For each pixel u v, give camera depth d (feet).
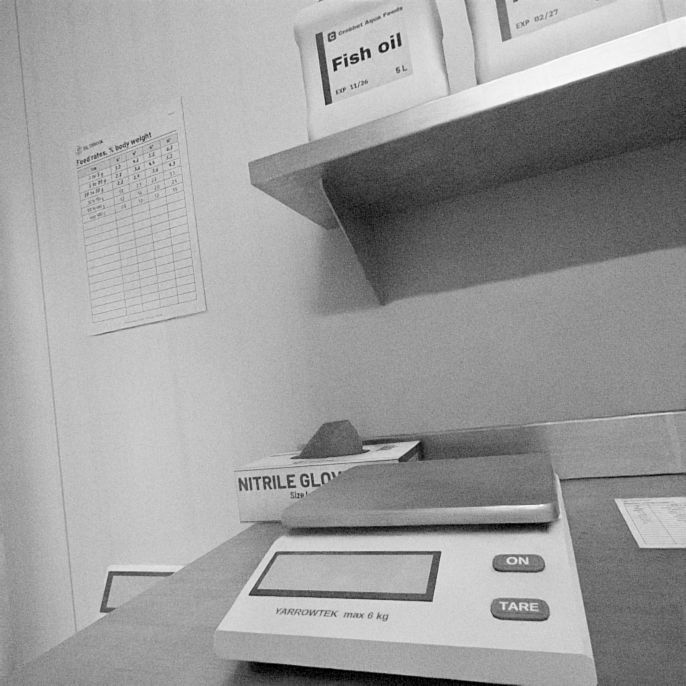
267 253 2.843
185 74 3.076
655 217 2.141
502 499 1.174
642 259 2.157
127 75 3.248
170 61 3.120
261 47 2.878
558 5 1.736
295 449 2.760
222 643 1.050
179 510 3.045
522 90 1.597
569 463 2.186
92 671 1.120
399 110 1.933
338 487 1.553
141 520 3.152
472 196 2.426
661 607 1.059
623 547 1.393
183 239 3.051
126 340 3.219
